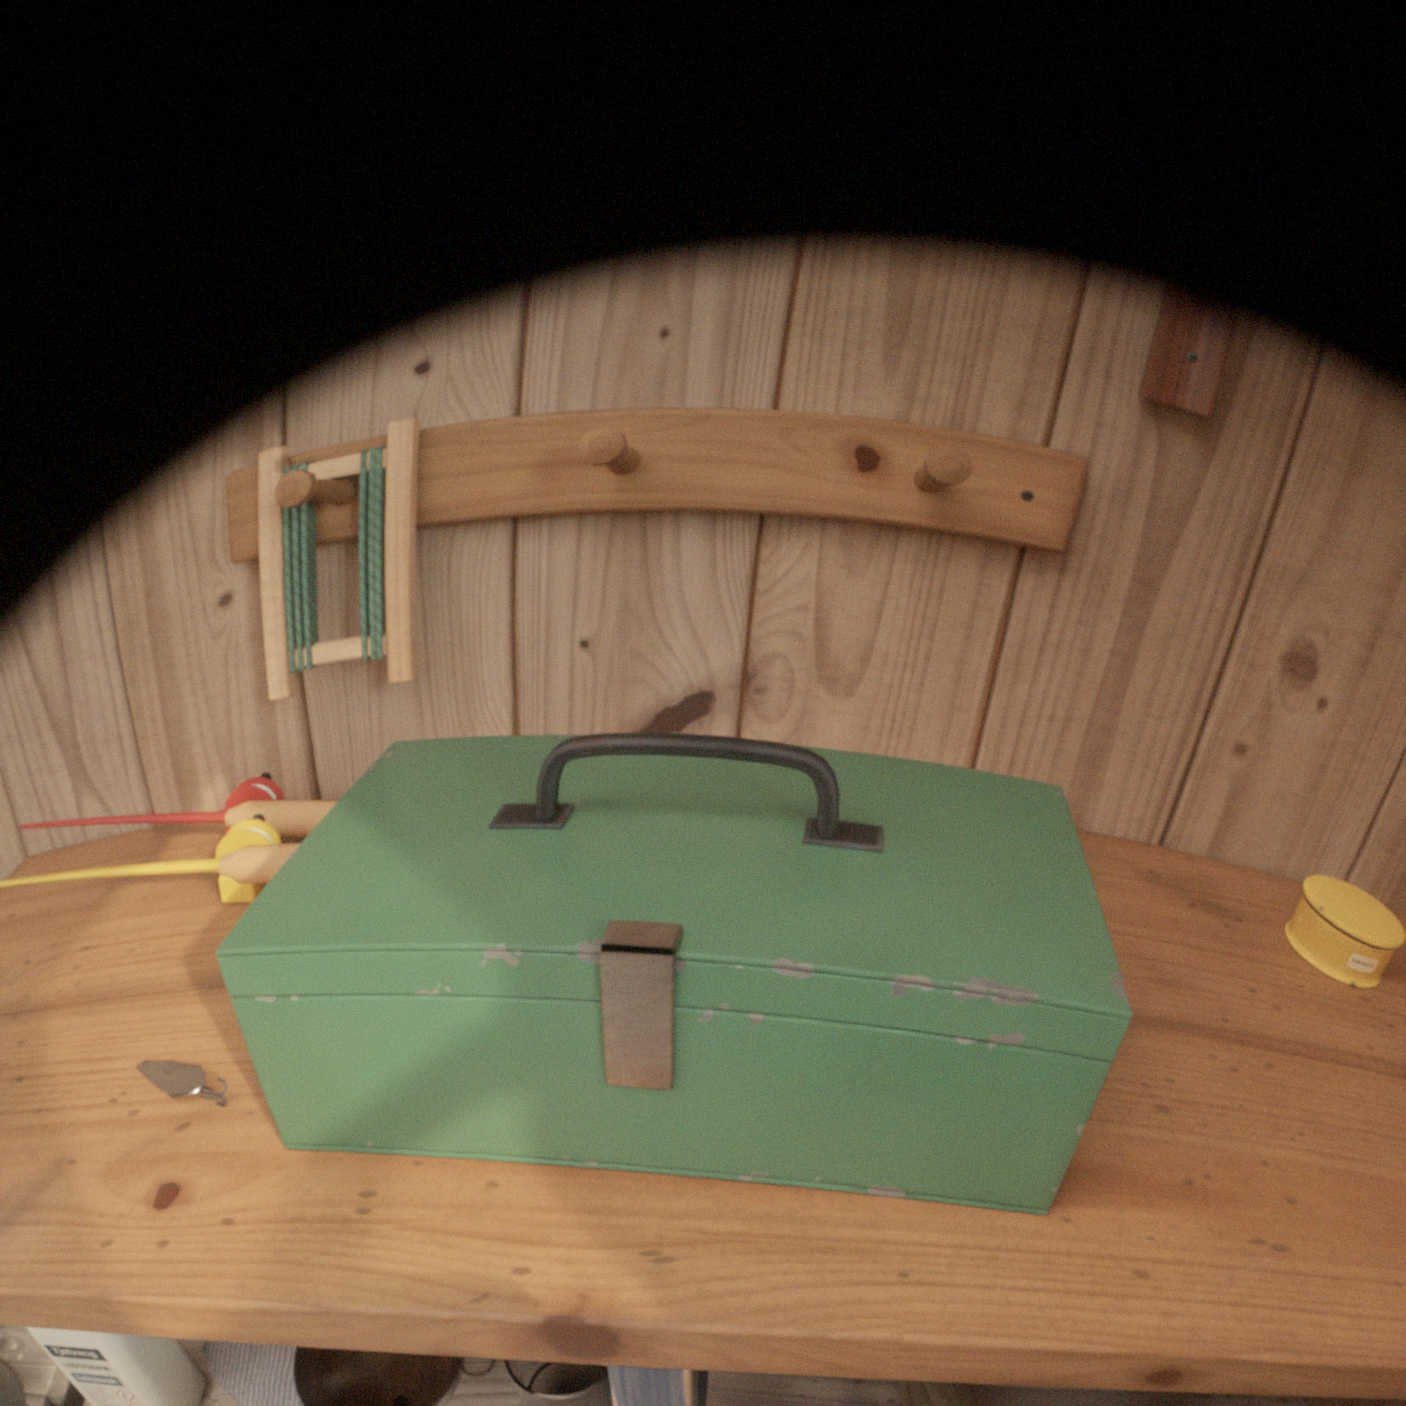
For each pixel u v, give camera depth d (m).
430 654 0.465
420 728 0.511
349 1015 0.312
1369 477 0.344
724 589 0.455
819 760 0.318
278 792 0.489
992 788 0.392
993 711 0.531
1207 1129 0.444
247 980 0.294
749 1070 0.338
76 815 0.495
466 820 0.335
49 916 0.459
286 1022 0.312
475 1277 0.350
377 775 0.357
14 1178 0.345
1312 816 0.575
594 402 0.335
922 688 0.518
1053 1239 0.393
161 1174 0.357
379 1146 0.370
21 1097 0.372
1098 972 0.319
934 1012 0.314
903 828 0.359
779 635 0.485
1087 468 0.378
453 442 0.330
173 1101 0.380
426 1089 0.345
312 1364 0.611
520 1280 0.351
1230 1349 0.375
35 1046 0.392
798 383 0.336
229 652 0.426
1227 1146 0.440
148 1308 0.329
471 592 0.433
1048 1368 0.377
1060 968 0.317
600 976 0.303
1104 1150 0.425
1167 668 0.493
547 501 0.376
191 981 0.427
